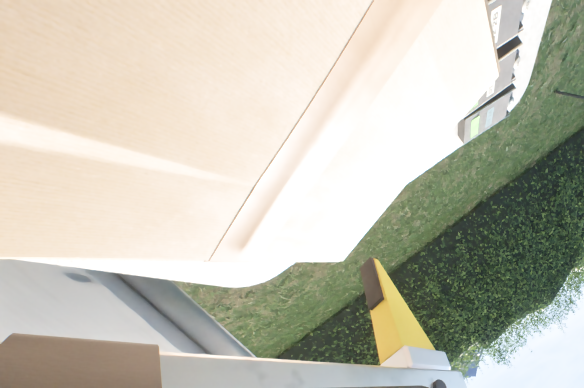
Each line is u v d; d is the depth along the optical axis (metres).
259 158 0.135
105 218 0.112
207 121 0.109
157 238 0.133
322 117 0.139
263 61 0.105
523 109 1.760
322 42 0.113
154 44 0.084
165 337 0.352
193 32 0.087
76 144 0.090
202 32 0.088
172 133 0.104
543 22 0.309
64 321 0.275
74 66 0.078
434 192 1.868
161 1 0.078
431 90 0.174
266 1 0.092
